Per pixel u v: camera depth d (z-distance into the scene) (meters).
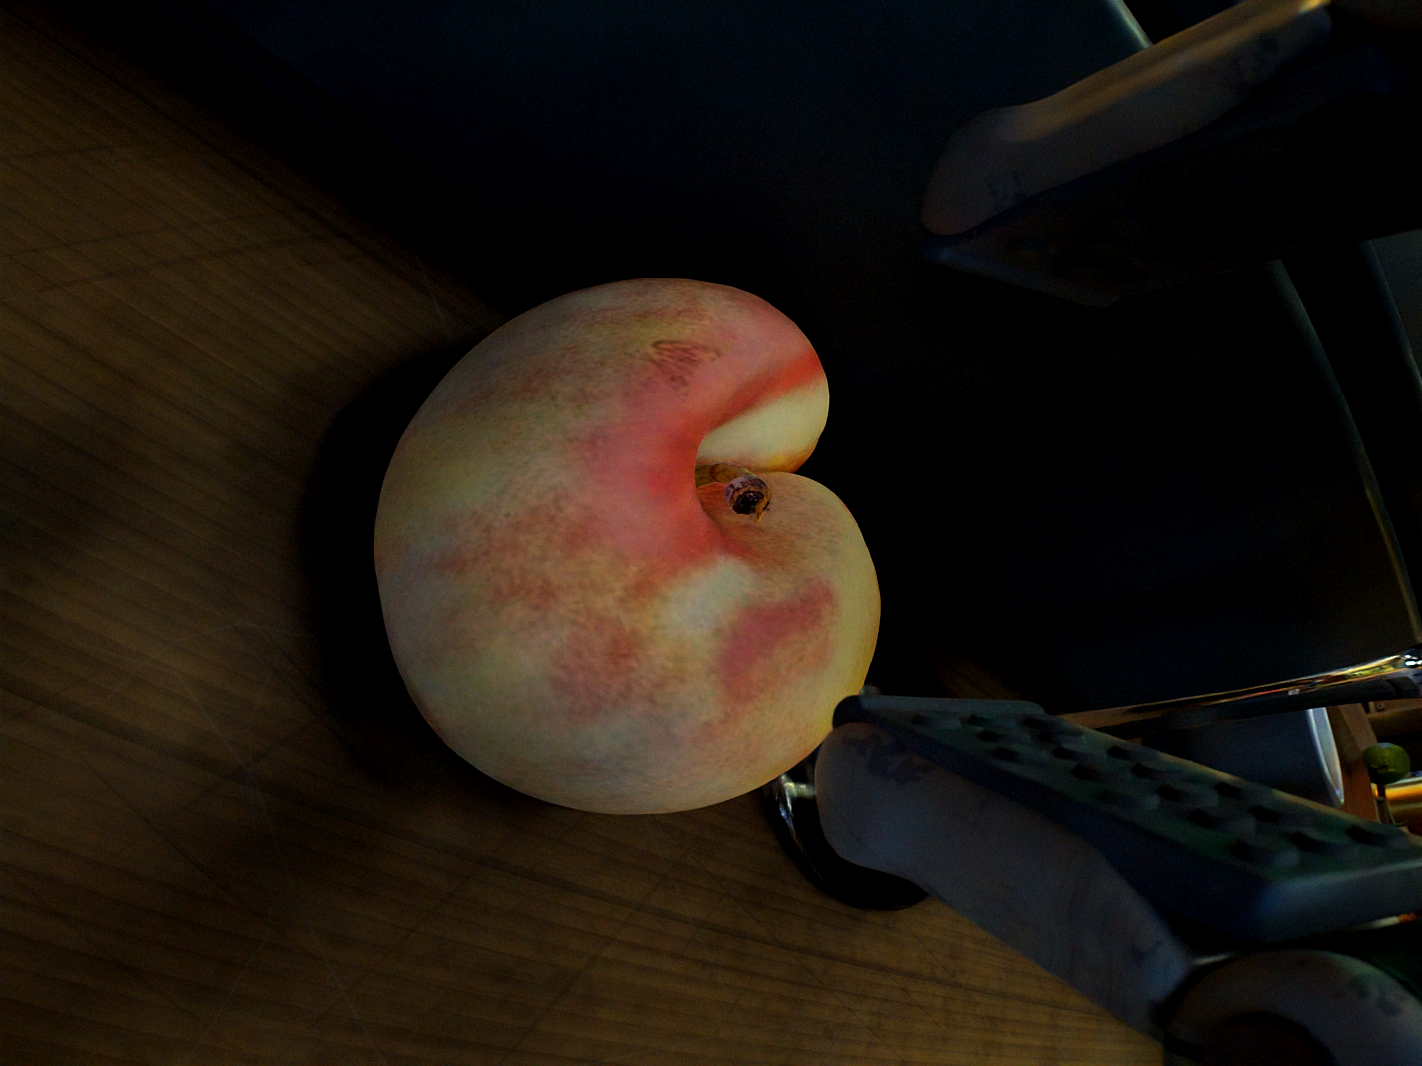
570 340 0.096
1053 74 0.093
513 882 0.108
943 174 0.060
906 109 0.100
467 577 0.086
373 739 0.101
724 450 0.119
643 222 0.120
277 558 0.100
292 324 0.112
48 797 0.073
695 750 0.090
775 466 0.124
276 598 0.098
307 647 0.099
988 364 0.136
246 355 0.105
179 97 0.107
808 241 0.120
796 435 0.123
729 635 0.092
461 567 0.086
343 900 0.091
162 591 0.089
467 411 0.094
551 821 0.115
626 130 0.107
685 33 0.094
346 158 0.127
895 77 0.096
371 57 0.099
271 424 0.105
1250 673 0.209
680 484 0.092
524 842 0.111
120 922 0.073
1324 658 0.199
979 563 0.183
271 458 0.104
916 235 0.117
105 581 0.084
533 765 0.090
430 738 0.107
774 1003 0.132
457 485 0.089
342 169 0.126
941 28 0.090
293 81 0.114
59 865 0.071
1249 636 0.195
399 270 0.129
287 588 0.100
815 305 0.130
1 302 0.083
